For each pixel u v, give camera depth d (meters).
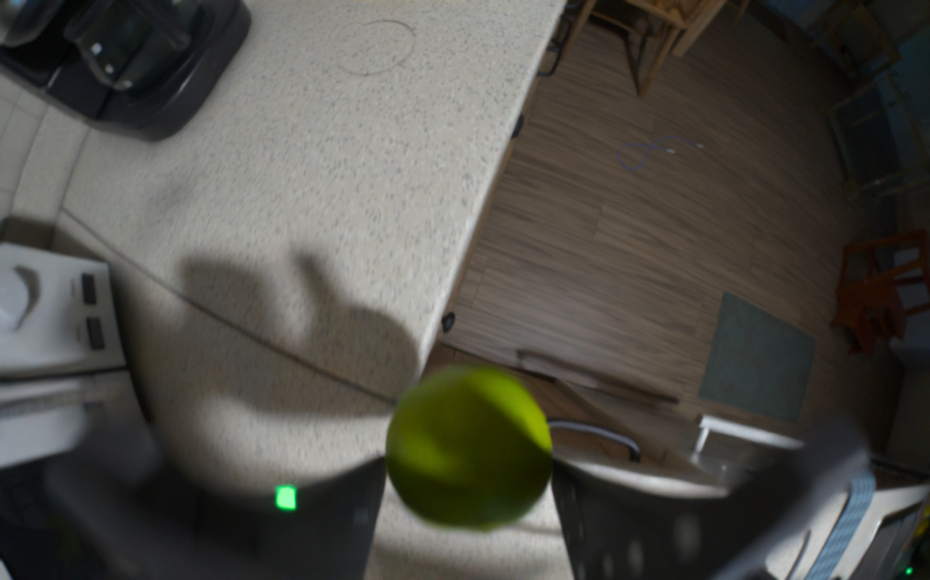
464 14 0.251
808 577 0.220
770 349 1.169
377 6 0.249
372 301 0.231
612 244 1.178
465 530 0.103
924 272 0.609
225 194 0.233
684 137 1.225
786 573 0.223
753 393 1.153
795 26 1.392
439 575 0.218
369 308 0.231
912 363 1.069
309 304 0.230
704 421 0.436
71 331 0.143
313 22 0.247
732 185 1.220
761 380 1.159
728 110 1.252
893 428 1.173
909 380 1.143
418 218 0.236
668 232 1.190
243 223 0.232
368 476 0.105
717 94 1.256
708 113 1.243
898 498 0.235
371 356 0.229
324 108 0.240
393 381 0.228
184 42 0.156
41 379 0.099
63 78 0.105
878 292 0.903
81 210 0.224
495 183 0.867
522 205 1.176
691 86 1.250
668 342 1.162
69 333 0.140
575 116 1.209
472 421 0.109
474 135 0.242
